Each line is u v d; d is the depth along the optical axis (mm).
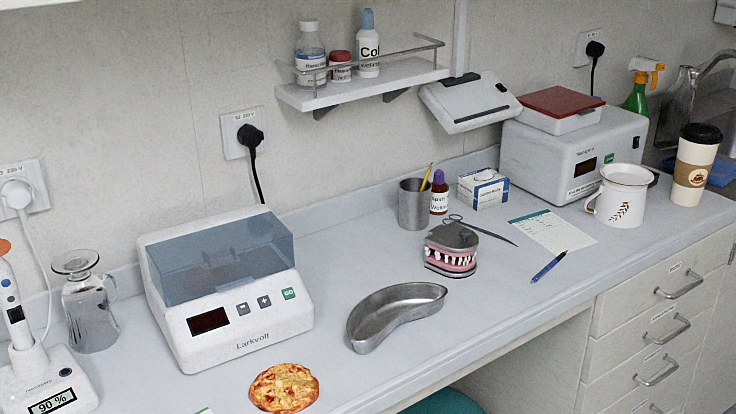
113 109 1020
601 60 1688
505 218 1376
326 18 1175
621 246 1280
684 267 1367
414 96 1368
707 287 1482
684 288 1324
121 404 927
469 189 1404
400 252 1264
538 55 1541
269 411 909
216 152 1153
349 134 1308
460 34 1351
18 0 619
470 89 1386
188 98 1084
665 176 1544
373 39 1172
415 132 1410
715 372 1745
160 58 1031
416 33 1292
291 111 1209
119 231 1105
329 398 935
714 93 2043
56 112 974
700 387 1722
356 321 1058
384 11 1241
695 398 1733
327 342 1039
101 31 966
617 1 1632
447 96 1352
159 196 1123
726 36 2002
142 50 1011
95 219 1073
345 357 1009
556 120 1352
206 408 915
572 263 1230
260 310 1015
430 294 1120
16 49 911
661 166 1591
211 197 1182
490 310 1108
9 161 963
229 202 1208
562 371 1362
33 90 944
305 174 1284
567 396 1371
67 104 978
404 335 1053
